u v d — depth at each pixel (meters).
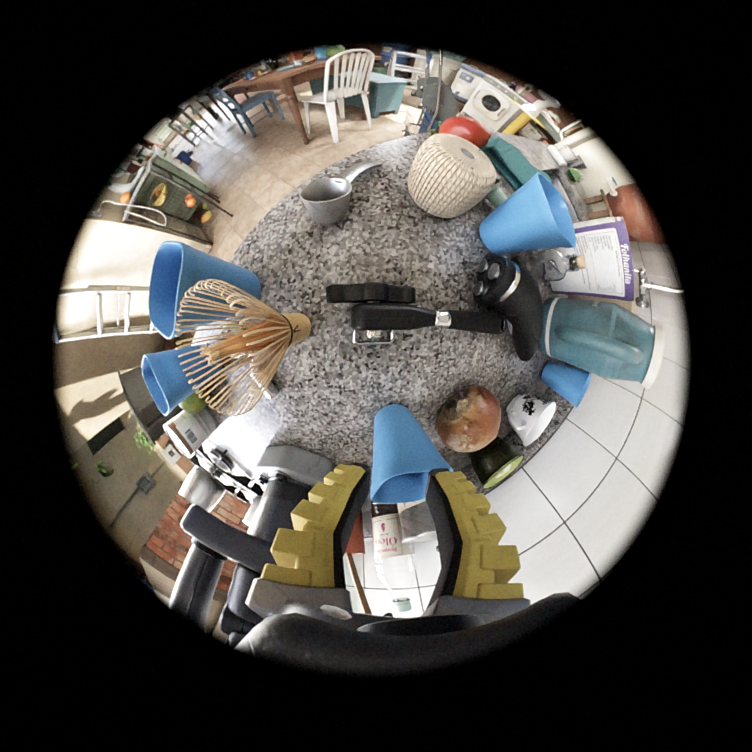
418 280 0.134
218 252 0.686
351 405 0.176
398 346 0.155
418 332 0.152
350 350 0.154
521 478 0.149
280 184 0.559
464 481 0.051
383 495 0.104
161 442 0.924
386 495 0.105
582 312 0.071
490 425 0.131
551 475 0.102
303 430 0.187
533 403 0.148
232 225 0.624
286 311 0.136
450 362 0.165
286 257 0.118
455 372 0.170
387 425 0.137
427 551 0.144
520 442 0.196
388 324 0.112
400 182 0.093
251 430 0.186
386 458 0.099
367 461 0.215
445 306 0.144
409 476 0.127
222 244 0.669
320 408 0.175
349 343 0.151
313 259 0.122
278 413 0.176
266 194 0.576
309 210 0.084
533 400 0.152
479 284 0.120
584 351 0.074
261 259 0.114
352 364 0.159
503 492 0.157
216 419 0.179
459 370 0.170
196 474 0.206
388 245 0.121
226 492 0.534
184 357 0.085
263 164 0.412
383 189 0.097
